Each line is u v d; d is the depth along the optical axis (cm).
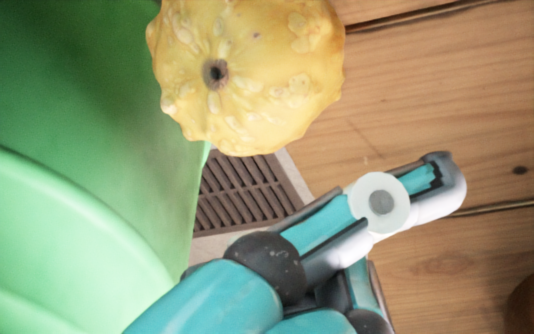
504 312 51.7
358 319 17.5
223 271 17.2
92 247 95.9
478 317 52.7
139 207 103.6
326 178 45.2
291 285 17.5
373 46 39.0
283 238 17.9
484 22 37.7
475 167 43.8
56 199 94.5
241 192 191.0
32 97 98.3
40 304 88.7
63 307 90.6
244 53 30.8
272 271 17.4
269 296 17.1
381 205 18.5
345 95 41.2
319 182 45.5
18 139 95.1
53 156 96.7
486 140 42.5
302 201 191.5
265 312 16.9
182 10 31.8
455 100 40.8
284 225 18.3
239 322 16.6
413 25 38.0
